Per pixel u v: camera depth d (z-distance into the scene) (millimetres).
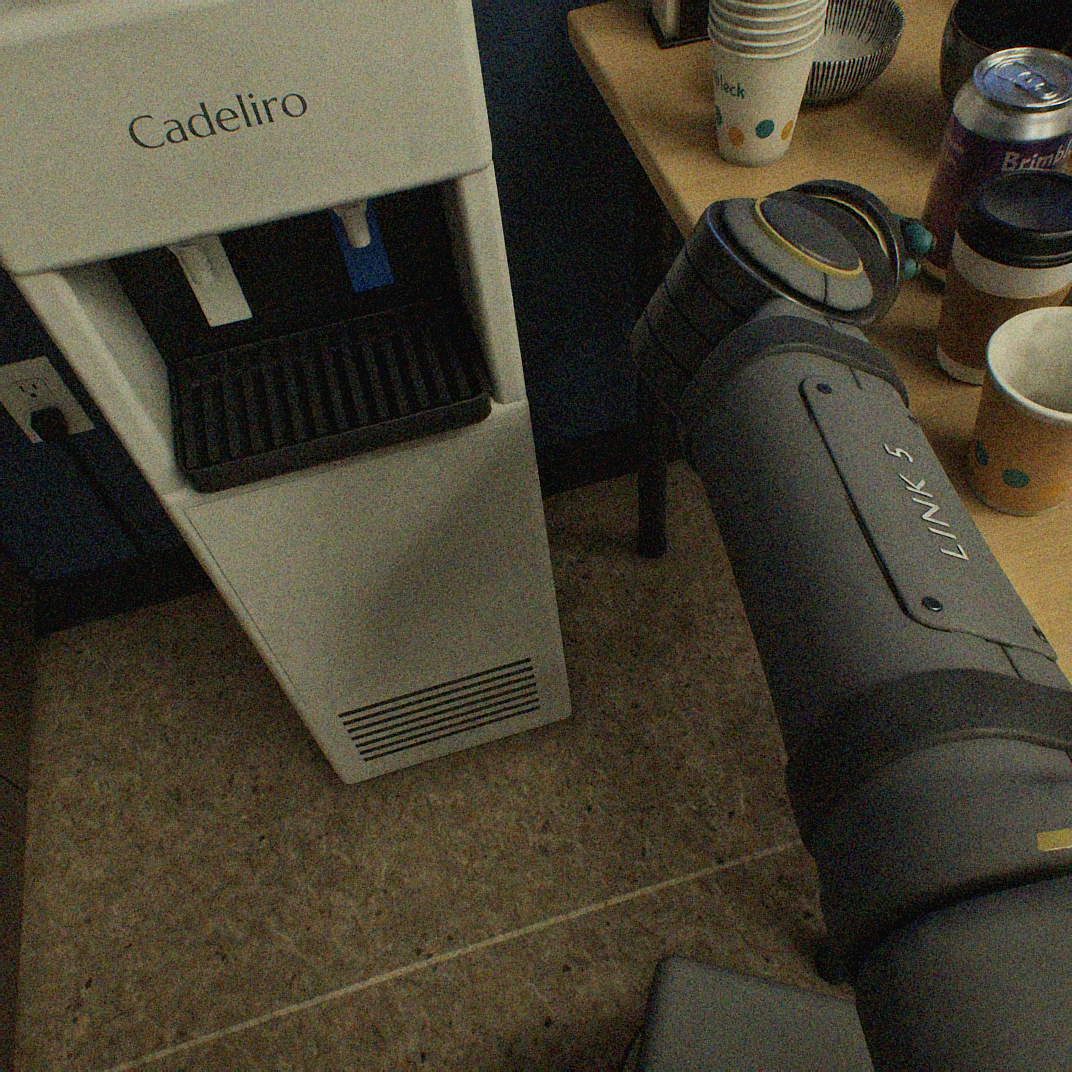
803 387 261
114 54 517
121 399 687
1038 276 496
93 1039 1106
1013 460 485
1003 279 502
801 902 1124
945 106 731
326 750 1146
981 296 516
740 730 1249
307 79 551
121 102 535
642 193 936
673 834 1180
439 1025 1082
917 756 184
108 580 1380
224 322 755
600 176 1099
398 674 1057
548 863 1172
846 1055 553
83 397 1138
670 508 1462
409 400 794
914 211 667
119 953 1156
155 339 790
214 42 525
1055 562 501
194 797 1259
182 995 1123
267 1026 1097
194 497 772
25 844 1129
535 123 1029
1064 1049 149
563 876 1162
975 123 536
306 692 1033
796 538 232
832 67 701
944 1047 158
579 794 1218
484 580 966
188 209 590
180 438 754
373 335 835
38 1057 1101
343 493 813
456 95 581
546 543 957
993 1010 154
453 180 635
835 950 189
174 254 738
